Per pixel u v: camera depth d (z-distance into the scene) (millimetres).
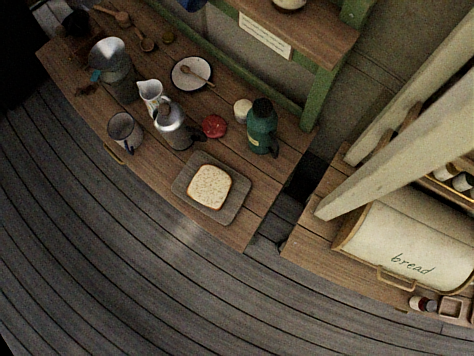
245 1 385
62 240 614
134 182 1012
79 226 712
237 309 992
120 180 966
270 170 720
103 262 717
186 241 1037
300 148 801
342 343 1133
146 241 913
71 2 1095
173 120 507
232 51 833
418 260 630
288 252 612
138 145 533
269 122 599
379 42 580
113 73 475
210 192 577
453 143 242
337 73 597
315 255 641
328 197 602
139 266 828
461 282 657
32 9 842
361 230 601
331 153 1091
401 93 530
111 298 652
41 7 908
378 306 1346
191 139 614
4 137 538
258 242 1241
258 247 1226
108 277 697
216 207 567
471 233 710
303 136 826
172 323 774
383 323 1297
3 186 454
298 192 1505
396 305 659
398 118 577
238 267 1115
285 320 1078
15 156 566
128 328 626
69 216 695
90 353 423
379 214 622
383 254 618
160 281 855
